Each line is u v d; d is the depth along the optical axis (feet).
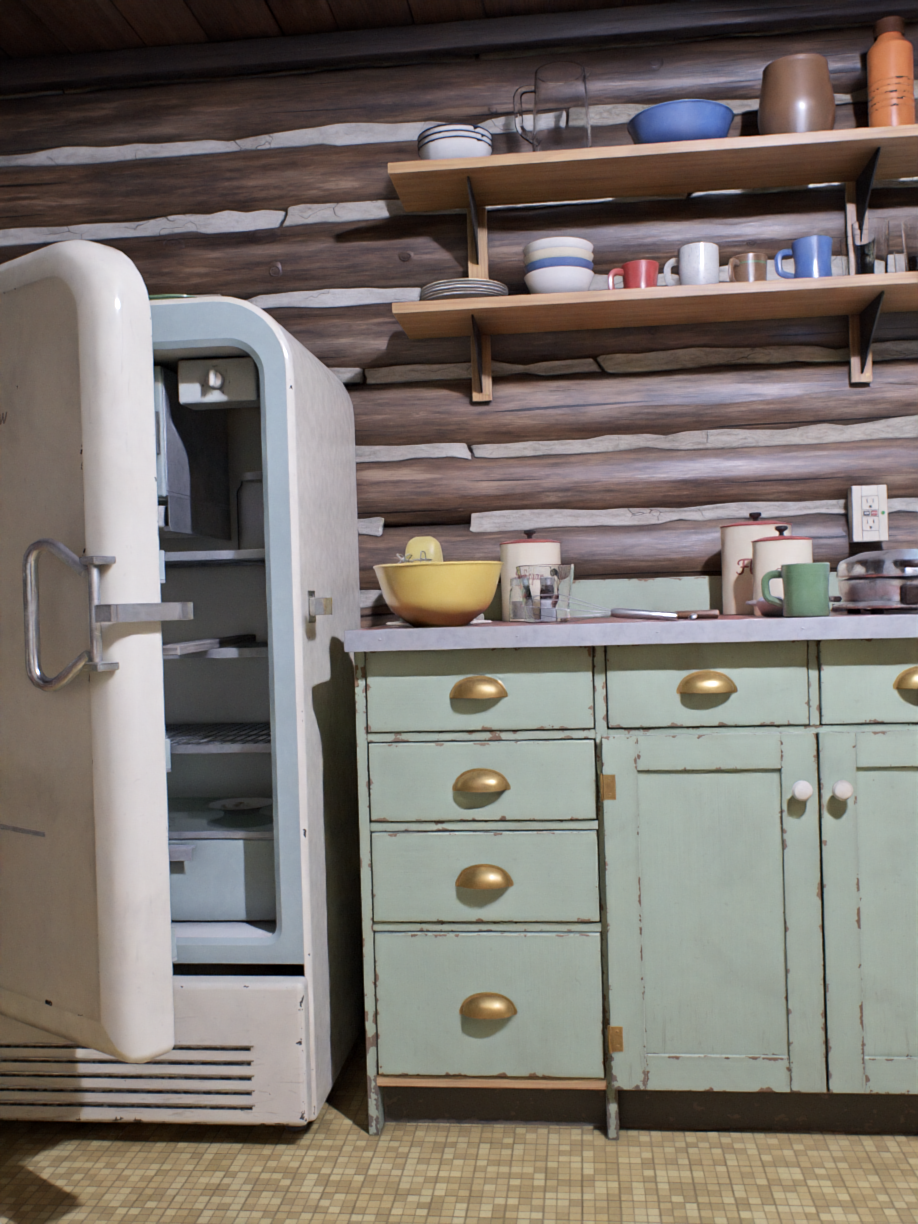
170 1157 6.482
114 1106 6.599
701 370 8.400
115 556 5.245
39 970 5.661
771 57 8.269
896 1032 6.310
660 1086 6.428
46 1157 6.527
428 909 6.613
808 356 8.328
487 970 6.578
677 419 8.372
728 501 8.389
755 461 8.304
